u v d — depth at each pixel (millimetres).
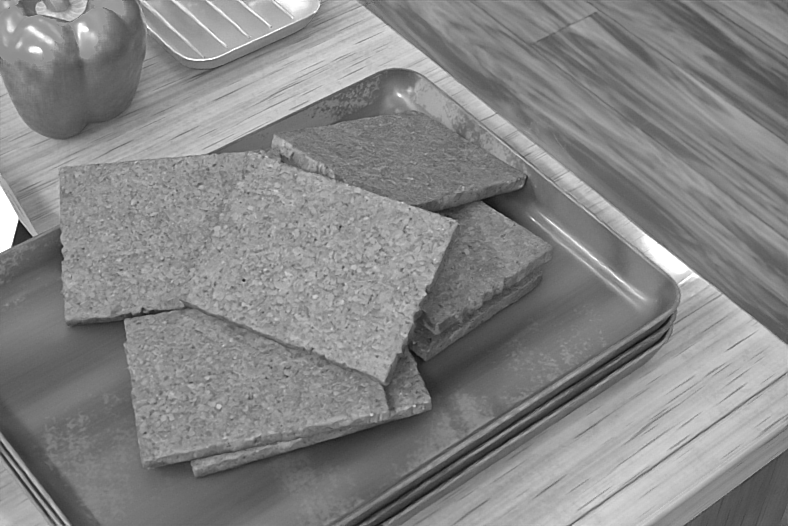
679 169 2184
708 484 705
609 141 2220
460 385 704
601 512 688
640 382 741
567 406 701
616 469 704
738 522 776
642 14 2434
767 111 2281
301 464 669
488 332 727
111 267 721
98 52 794
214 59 875
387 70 828
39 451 668
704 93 2304
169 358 685
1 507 676
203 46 902
